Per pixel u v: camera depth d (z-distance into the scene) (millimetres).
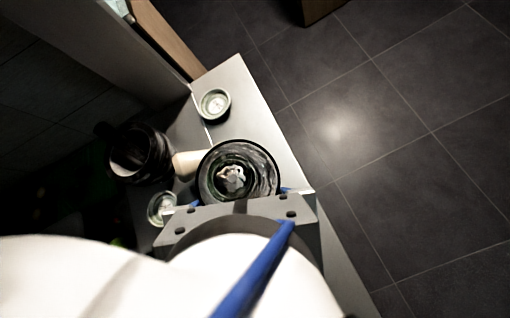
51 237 59
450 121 1338
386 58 1540
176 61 659
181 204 633
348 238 1341
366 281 1264
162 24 724
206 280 63
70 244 57
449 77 1398
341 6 1740
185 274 63
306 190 187
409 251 1241
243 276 55
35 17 421
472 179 1240
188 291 55
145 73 599
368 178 1389
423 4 1558
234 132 640
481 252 1158
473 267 1153
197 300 53
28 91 673
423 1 1563
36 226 876
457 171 1268
